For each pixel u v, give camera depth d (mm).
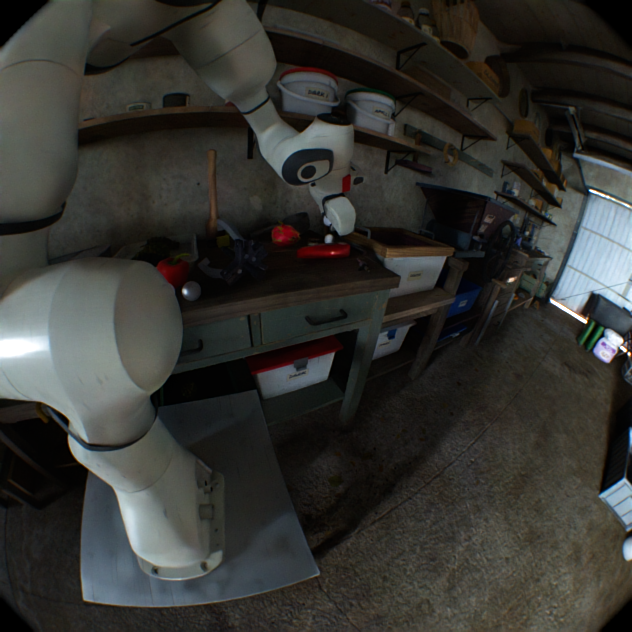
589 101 702
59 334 83
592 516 478
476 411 1186
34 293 81
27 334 75
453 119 983
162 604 144
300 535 272
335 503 786
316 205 1097
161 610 332
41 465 463
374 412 1192
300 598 471
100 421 119
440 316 1140
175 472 234
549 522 561
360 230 1109
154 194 733
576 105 853
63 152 76
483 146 1343
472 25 531
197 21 105
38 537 314
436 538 638
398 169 1173
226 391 903
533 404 1199
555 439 944
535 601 281
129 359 107
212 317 471
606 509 461
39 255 113
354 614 422
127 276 111
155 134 607
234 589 191
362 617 411
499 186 1697
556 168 1750
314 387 1066
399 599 456
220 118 591
